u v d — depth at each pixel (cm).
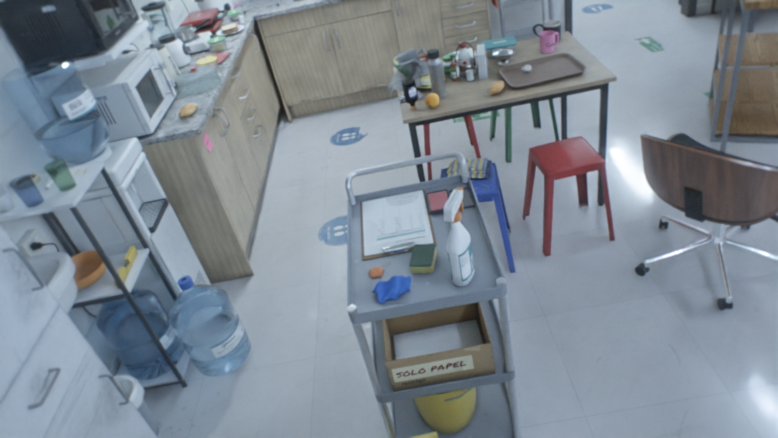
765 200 195.6
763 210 199.1
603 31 502.9
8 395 141.0
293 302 286.8
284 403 236.4
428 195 187.8
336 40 431.3
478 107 262.6
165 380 251.8
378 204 190.7
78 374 168.7
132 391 220.1
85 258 236.5
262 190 384.9
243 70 371.8
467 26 432.1
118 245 248.4
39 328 156.2
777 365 208.6
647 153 217.5
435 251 162.6
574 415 207.5
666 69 419.7
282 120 476.1
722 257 238.9
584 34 505.6
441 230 173.3
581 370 222.5
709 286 244.8
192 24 382.8
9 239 151.4
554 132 350.9
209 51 359.1
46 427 151.7
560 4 479.7
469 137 377.9
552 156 268.4
